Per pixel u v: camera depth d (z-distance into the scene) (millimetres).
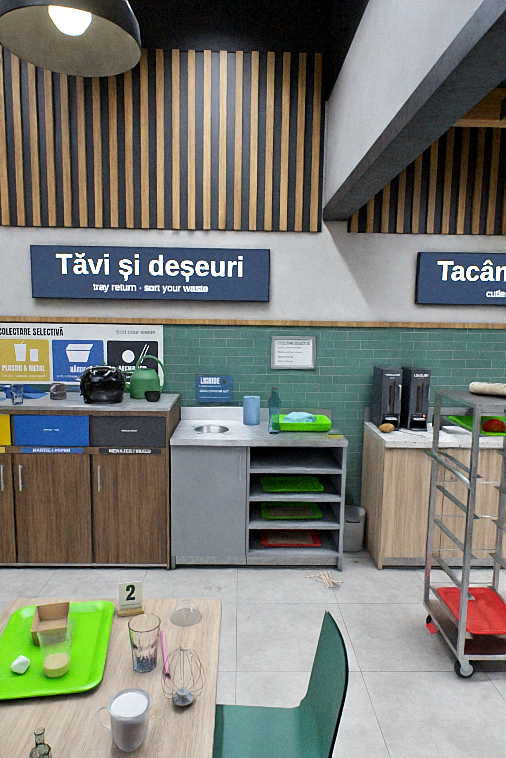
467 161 3731
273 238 3808
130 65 1318
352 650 2672
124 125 3684
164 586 3274
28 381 3896
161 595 3169
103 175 3724
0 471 3371
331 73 3568
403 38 1969
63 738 1173
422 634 2817
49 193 3705
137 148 3705
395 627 2877
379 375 3744
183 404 3944
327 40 3629
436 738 2120
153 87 3656
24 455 3361
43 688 1299
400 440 3397
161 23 3595
